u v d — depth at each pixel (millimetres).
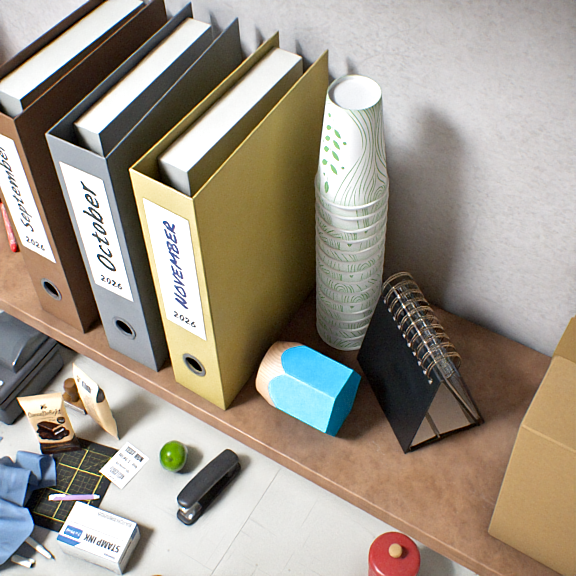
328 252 938
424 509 916
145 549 1492
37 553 1495
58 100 879
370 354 1006
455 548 887
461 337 1055
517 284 993
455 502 919
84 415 1668
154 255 859
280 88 886
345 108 808
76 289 1028
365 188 860
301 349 958
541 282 970
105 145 851
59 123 829
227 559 1476
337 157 838
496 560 878
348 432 977
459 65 840
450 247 1013
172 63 903
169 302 905
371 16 859
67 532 1459
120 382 1713
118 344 1045
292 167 917
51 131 823
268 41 902
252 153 823
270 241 937
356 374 956
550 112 818
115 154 805
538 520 824
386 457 956
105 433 1641
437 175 950
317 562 1467
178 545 1495
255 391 1017
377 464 951
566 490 767
